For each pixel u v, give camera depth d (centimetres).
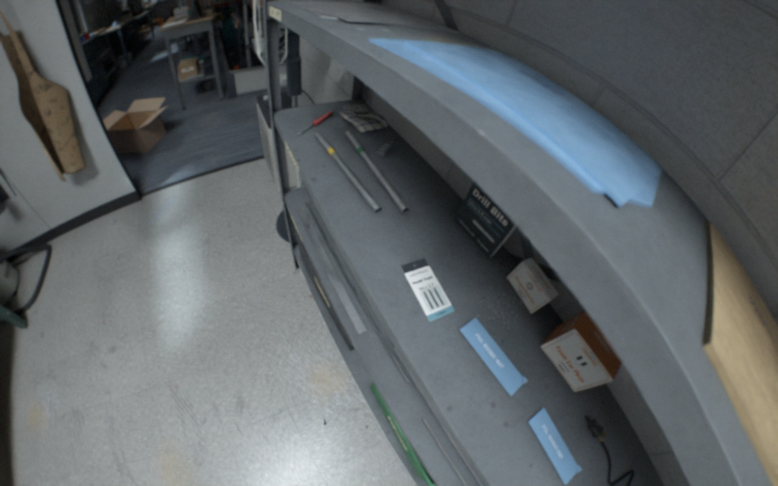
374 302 41.9
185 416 83.9
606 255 10.1
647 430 29.9
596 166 14.4
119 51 324.0
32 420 48.7
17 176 68.1
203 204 152.2
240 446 83.0
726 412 5.4
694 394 6.2
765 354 7.1
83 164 93.5
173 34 158.4
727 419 5.1
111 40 275.9
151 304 108.6
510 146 14.1
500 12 35.1
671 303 9.1
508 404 34.2
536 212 13.0
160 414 80.7
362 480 83.9
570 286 12.3
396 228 51.3
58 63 55.9
